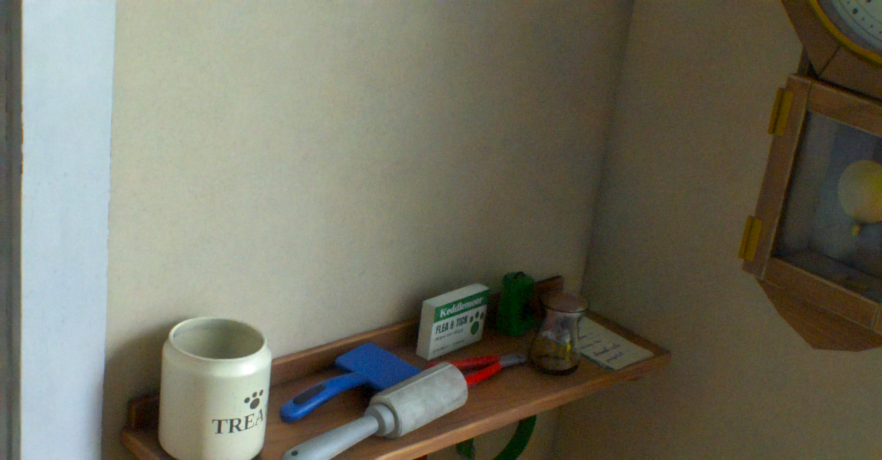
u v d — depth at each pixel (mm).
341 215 1692
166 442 1559
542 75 1814
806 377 1801
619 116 1926
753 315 1838
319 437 1575
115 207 1486
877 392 1732
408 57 1658
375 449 1618
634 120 1909
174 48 1454
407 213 1761
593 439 2089
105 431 1599
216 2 1463
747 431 1885
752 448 1885
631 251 1961
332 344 1757
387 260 1772
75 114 1390
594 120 1913
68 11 1341
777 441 1854
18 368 1473
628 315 1990
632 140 1919
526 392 1763
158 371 1612
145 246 1531
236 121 1540
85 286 1479
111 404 1589
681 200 1882
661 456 2002
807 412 1811
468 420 1692
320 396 1660
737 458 1907
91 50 1373
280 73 1551
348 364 1729
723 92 1798
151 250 1538
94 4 1355
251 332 1576
